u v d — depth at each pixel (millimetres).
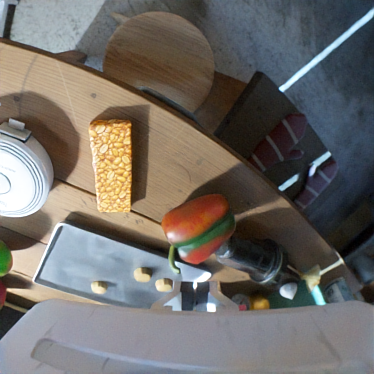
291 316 58
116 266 372
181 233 216
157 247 325
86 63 770
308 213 490
